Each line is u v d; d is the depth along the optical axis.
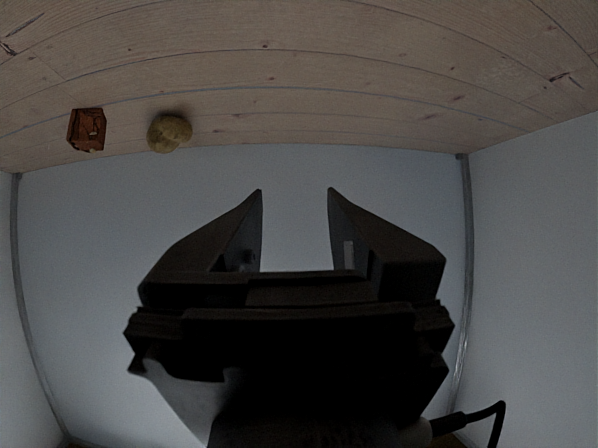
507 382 0.471
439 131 0.502
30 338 0.446
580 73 0.174
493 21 0.158
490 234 0.597
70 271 0.496
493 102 0.332
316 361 0.053
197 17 0.176
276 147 0.592
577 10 0.087
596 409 0.189
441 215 0.665
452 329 0.052
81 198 0.506
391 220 0.638
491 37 0.183
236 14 0.182
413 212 0.649
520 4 0.121
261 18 0.192
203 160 0.564
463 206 0.680
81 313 0.499
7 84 0.141
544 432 0.297
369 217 0.094
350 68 0.288
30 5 0.072
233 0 0.163
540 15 0.122
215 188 0.568
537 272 0.435
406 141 0.586
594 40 0.107
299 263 0.599
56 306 0.482
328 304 0.053
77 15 0.116
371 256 0.073
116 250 0.524
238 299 0.061
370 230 0.083
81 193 0.506
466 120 0.425
